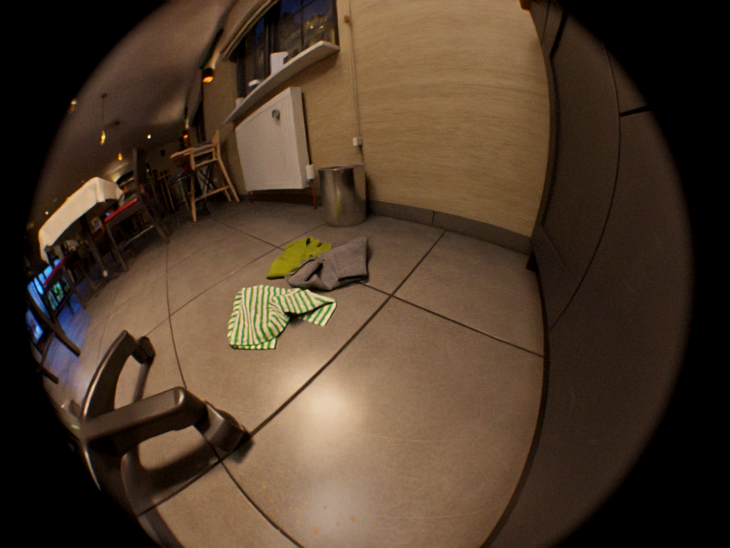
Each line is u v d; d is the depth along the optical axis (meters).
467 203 0.600
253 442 0.179
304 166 0.904
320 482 0.143
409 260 0.538
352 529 0.085
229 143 1.411
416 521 0.088
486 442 0.159
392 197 0.783
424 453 0.169
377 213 0.867
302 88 0.679
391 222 0.786
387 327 0.354
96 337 0.239
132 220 3.215
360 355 0.309
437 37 0.265
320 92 0.652
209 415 0.156
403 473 0.150
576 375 0.086
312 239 0.675
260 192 1.457
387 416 0.220
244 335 0.333
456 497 0.105
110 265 1.046
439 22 0.208
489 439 0.161
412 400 0.236
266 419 0.214
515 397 0.199
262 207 1.279
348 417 0.223
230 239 0.811
